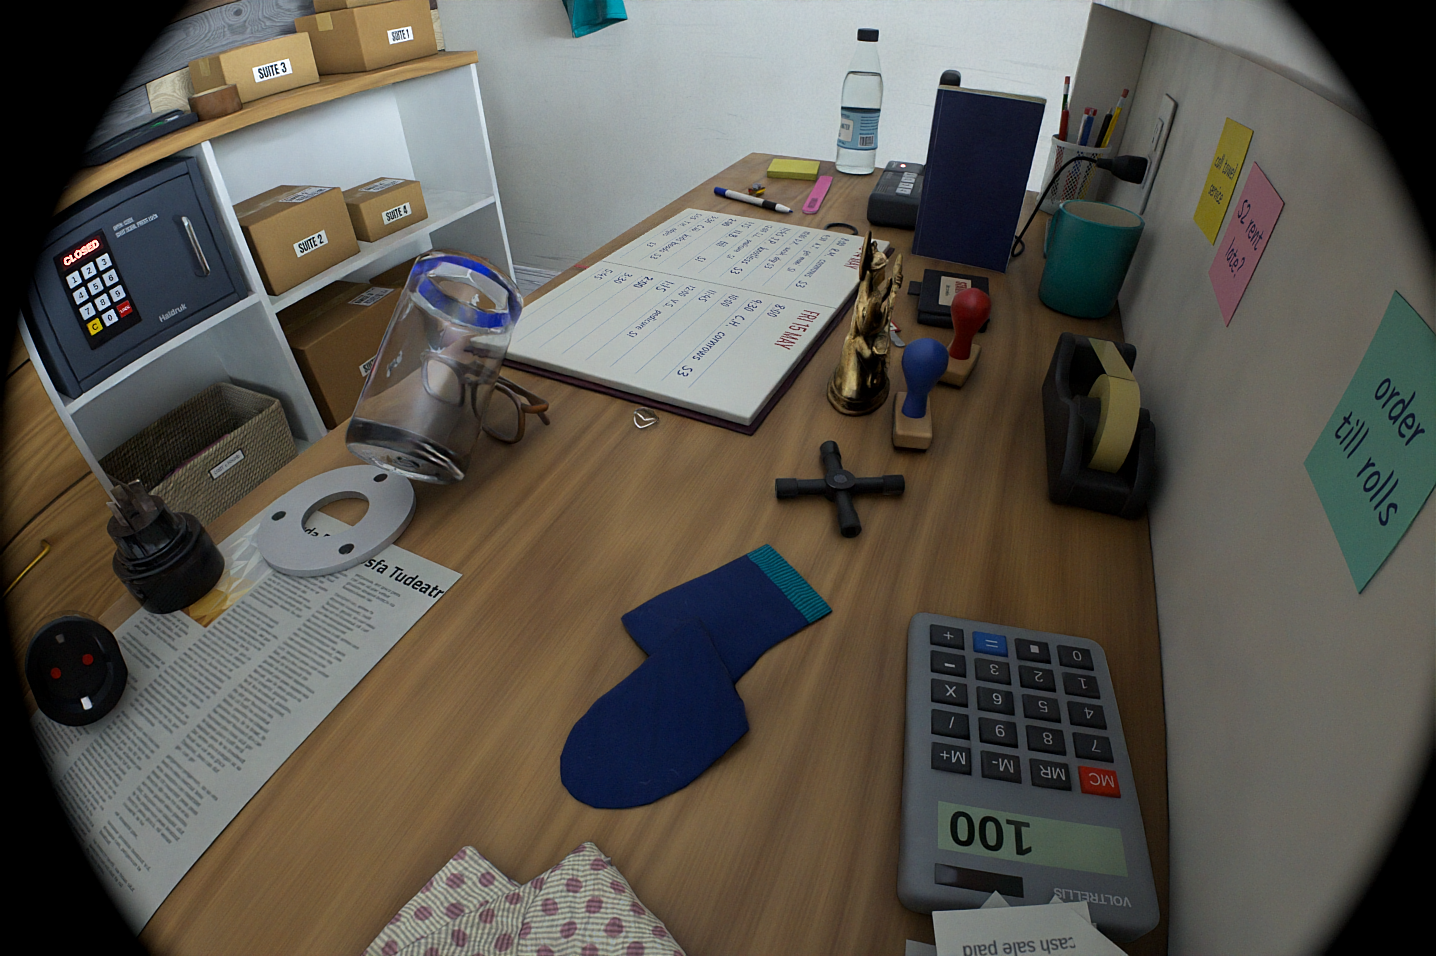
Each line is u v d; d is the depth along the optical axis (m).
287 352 1.340
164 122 0.988
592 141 1.870
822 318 0.587
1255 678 0.232
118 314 0.979
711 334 0.562
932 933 0.233
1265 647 0.231
